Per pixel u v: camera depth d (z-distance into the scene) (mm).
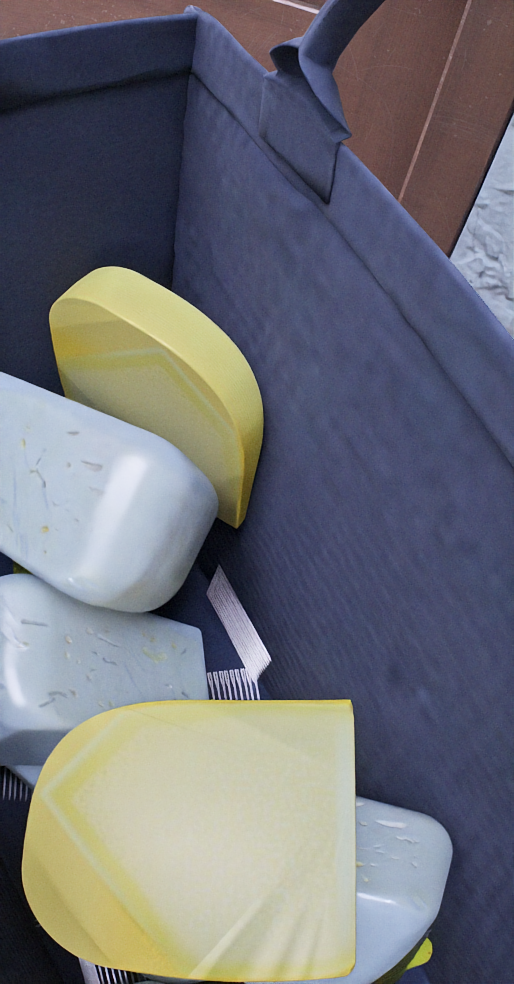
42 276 298
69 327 305
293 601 349
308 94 198
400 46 449
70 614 291
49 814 243
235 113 237
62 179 265
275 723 261
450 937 309
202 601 462
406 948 234
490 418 180
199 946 213
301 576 333
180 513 272
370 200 190
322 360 251
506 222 367
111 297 278
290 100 203
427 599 241
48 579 259
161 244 321
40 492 274
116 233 301
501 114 318
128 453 262
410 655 264
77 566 255
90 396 347
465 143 341
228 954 211
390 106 493
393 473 234
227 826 239
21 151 245
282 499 325
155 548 266
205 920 219
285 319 265
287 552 339
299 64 197
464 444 194
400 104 488
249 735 259
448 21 417
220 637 452
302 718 262
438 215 384
